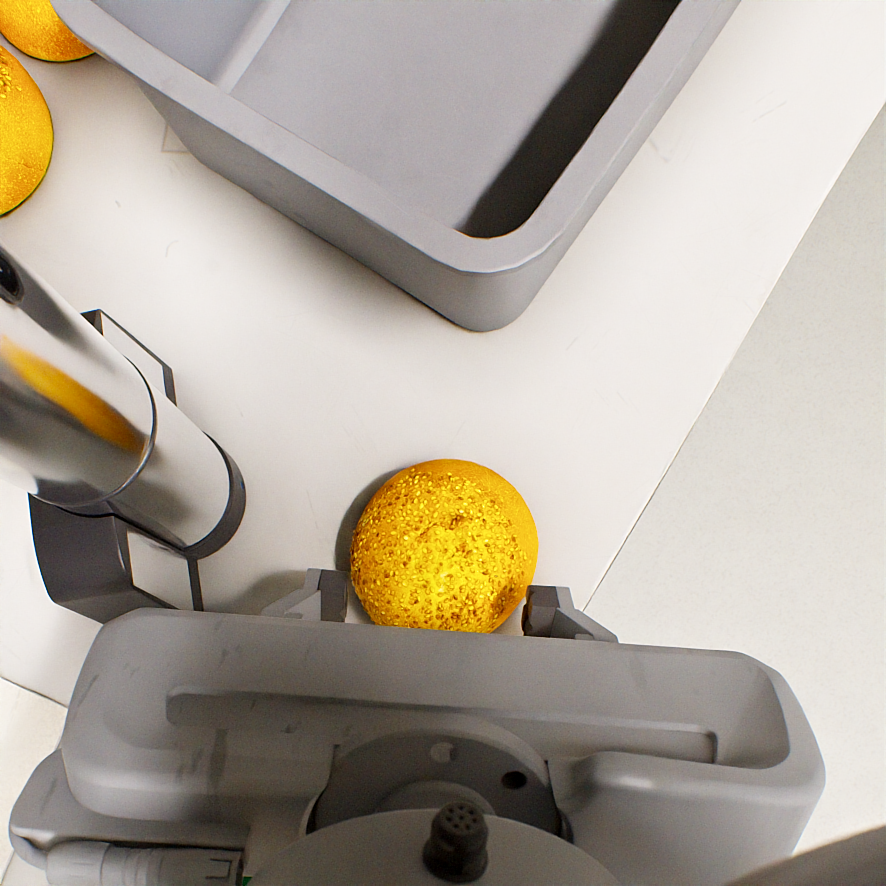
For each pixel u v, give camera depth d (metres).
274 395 0.350
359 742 0.194
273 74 0.354
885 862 0.057
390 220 0.259
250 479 0.349
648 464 0.329
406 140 0.345
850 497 1.176
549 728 0.216
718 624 1.190
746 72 0.332
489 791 0.199
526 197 0.337
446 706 0.218
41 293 0.196
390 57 0.348
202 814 0.196
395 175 0.344
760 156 0.330
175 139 0.362
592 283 0.335
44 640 0.357
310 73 0.352
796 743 0.204
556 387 0.335
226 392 0.353
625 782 0.185
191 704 0.215
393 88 0.347
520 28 0.341
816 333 1.195
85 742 0.199
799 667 1.172
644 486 0.328
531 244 0.253
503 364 0.338
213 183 0.359
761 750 0.205
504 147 0.339
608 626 1.209
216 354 0.354
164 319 0.358
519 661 0.235
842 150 0.326
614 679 0.231
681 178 0.333
